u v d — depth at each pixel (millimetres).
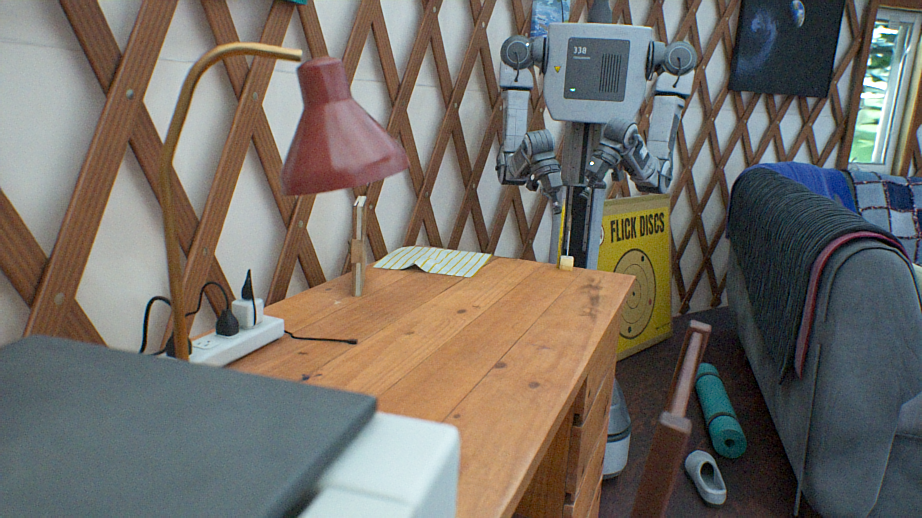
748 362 3102
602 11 1832
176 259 687
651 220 3215
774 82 3705
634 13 3002
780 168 3364
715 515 1930
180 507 285
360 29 1521
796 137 4038
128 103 919
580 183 2090
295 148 682
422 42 1794
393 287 1343
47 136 838
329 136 667
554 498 1256
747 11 3468
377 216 1789
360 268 1255
